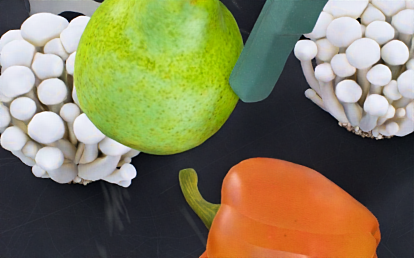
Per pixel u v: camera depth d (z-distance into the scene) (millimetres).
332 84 560
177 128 385
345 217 439
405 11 528
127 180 519
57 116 473
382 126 554
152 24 366
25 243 501
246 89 375
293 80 599
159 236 510
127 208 521
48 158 473
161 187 533
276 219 437
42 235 505
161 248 505
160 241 508
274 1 356
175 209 523
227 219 443
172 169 543
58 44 495
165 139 388
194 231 514
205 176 541
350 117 546
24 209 516
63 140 496
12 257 494
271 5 358
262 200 440
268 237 433
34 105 482
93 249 501
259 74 372
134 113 380
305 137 567
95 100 385
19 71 481
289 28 357
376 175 550
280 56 372
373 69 515
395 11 530
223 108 393
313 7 357
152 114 379
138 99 376
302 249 430
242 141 561
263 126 570
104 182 533
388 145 567
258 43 366
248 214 440
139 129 384
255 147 558
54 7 576
